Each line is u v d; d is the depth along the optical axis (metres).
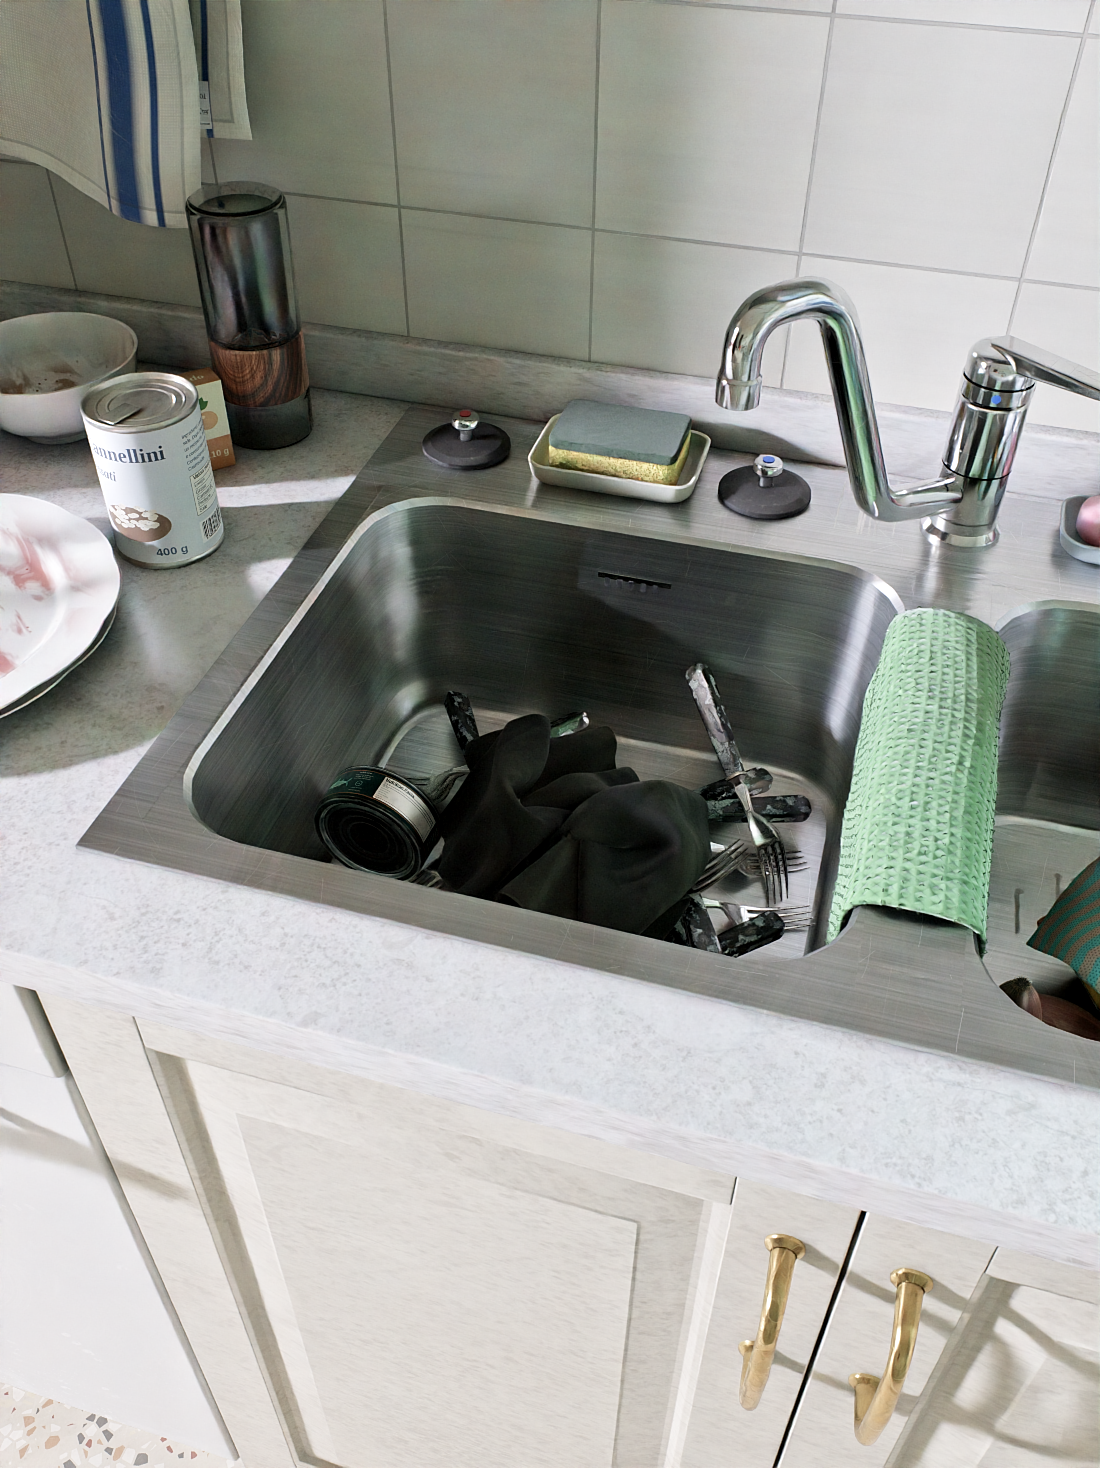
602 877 0.830
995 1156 0.566
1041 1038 0.606
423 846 0.883
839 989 0.626
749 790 0.964
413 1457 1.050
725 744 0.941
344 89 0.924
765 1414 0.799
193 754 0.745
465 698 1.034
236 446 1.005
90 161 0.934
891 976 0.632
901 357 0.936
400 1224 0.772
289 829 0.877
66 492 0.956
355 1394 0.991
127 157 0.900
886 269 0.899
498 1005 0.623
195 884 0.678
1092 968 0.783
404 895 0.668
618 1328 0.780
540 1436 0.937
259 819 0.832
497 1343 0.848
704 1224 0.683
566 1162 0.681
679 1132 0.579
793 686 0.959
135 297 1.089
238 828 0.806
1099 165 0.819
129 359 0.978
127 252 1.062
